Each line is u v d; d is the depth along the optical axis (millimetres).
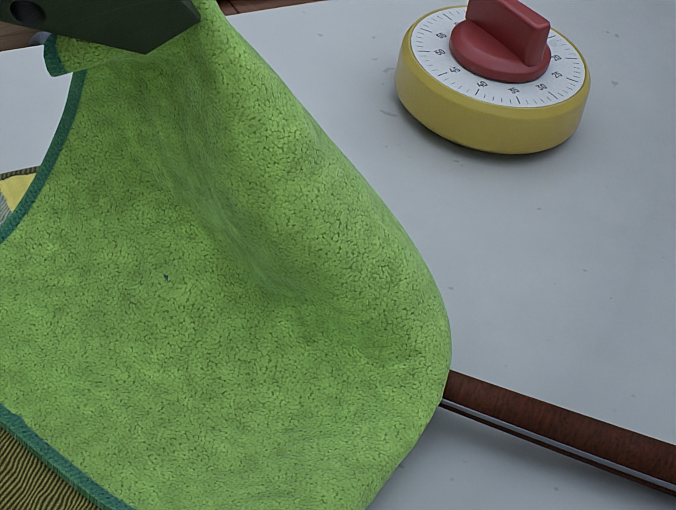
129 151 427
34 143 504
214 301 417
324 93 544
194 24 362
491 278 468
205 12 364
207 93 377
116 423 399
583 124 543
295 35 574
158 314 418
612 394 429
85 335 425
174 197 422
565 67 529
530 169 517
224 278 418
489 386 406
